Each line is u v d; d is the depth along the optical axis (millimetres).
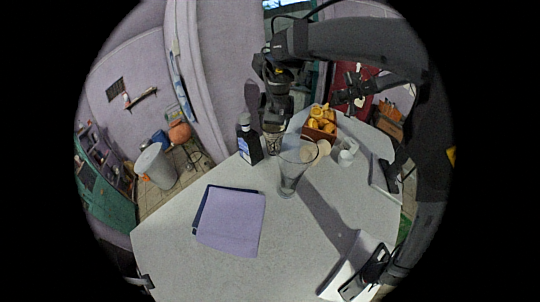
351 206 229
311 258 150
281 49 132
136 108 974
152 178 792
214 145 683
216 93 308
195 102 506
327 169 344
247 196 261
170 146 1676
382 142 420
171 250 138
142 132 1254
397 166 189
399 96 579
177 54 328
